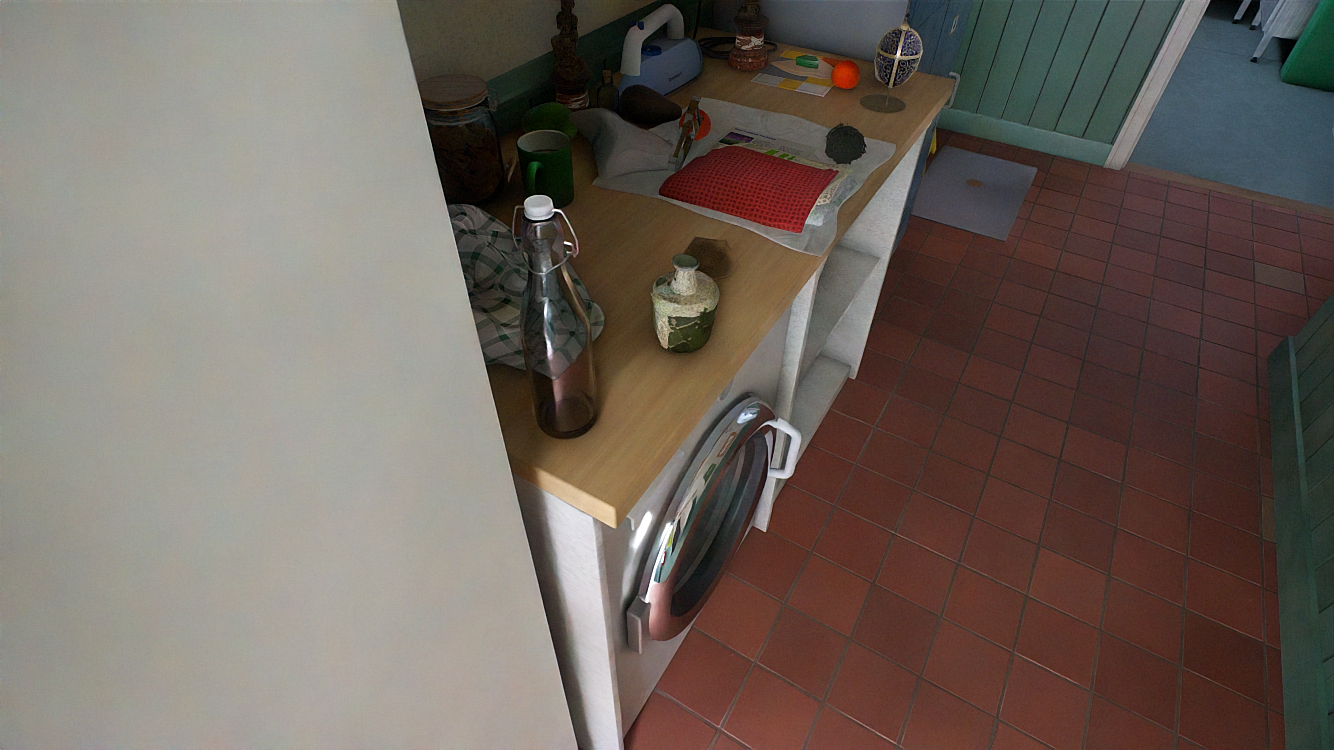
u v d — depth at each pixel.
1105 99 2.943
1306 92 3.729
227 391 0.349
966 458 1.857
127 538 0.332
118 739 0.370
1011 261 2.538
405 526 0.518
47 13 0.237
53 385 0.281
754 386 1.181
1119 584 1.592
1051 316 2.306
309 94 0.328
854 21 1.504
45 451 0.287
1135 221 2.749
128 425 0.313
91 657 0.339
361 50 0.343
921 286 2.418
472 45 1.100
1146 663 1.460
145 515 0.336
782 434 1.429
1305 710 1.332
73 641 0.328
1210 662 1.463
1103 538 1.681
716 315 0.869
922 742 1.341
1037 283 2.440
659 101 1.232
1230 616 1.538
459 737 0.735
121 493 0.322
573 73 1.182
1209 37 4.363
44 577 0.306
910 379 2.078
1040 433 1.926
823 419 1.954
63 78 0.248
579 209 1.051
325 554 0.454
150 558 0.347
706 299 0.764
